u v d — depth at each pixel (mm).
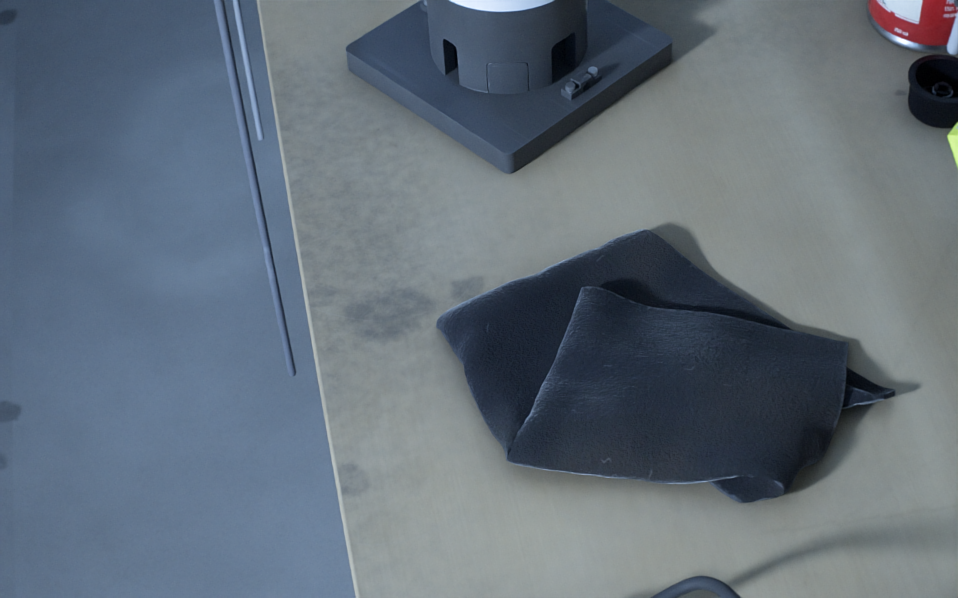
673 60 990
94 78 2430
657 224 897
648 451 773
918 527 756
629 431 776
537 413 786
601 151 938
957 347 828
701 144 939
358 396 826
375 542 766
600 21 994
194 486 1913
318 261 891
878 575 739
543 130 930
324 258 892
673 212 903
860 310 848
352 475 793
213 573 1830
